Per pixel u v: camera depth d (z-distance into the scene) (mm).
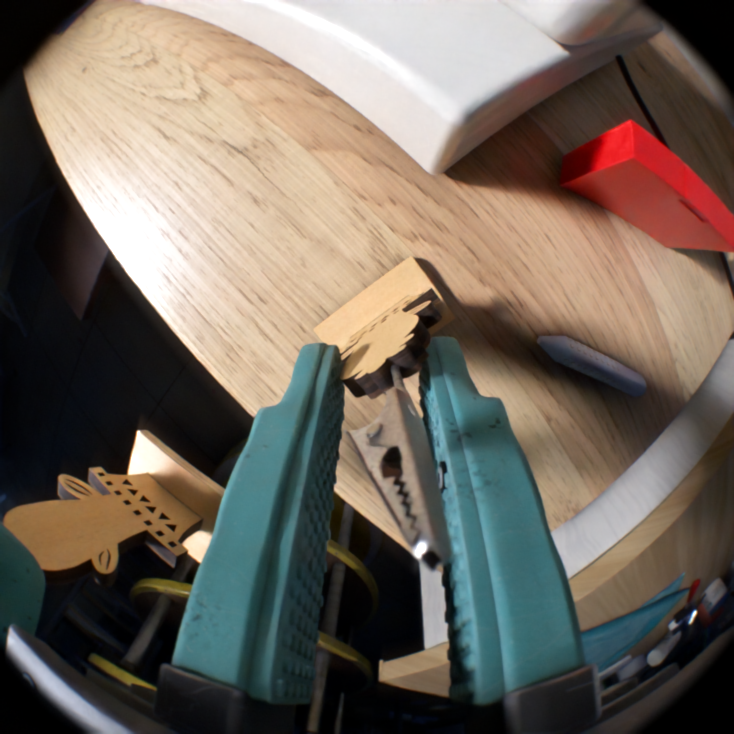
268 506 51
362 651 1492
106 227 159
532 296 158
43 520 53
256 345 176
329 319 162
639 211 115
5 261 857
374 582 665
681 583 245
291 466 59
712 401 250
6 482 1560
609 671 351
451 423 66
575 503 194
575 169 120
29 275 953
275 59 125
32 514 51
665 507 223
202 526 111
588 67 82
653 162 72
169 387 1042
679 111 96
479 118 77
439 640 334
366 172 146
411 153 128
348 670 441
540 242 149
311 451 63
